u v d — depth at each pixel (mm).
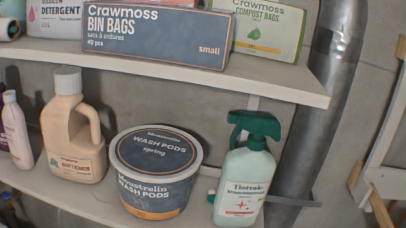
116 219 497
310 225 752
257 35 420
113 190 571
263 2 395
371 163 552
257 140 435
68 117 499
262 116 424
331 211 714
